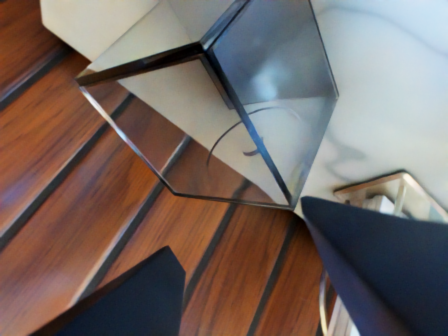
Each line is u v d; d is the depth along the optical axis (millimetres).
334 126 192
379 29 138
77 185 238
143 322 64
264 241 295
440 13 123
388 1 128
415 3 125
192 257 260
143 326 64
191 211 272
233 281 269
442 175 184
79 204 235
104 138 259
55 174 235
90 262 226
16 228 214
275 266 293
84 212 234
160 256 78
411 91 153
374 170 206
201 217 275
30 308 202
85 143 252
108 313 57
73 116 253
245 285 273
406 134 173
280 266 295
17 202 218
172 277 79
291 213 319
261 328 267
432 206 200
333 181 233
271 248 296
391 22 134
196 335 242
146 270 70
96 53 241
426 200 198
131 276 65
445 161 176
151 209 258
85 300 60
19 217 217
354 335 163
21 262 208
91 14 211
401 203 191
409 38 135
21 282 204
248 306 268
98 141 256
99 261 229
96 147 254
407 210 213
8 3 259
